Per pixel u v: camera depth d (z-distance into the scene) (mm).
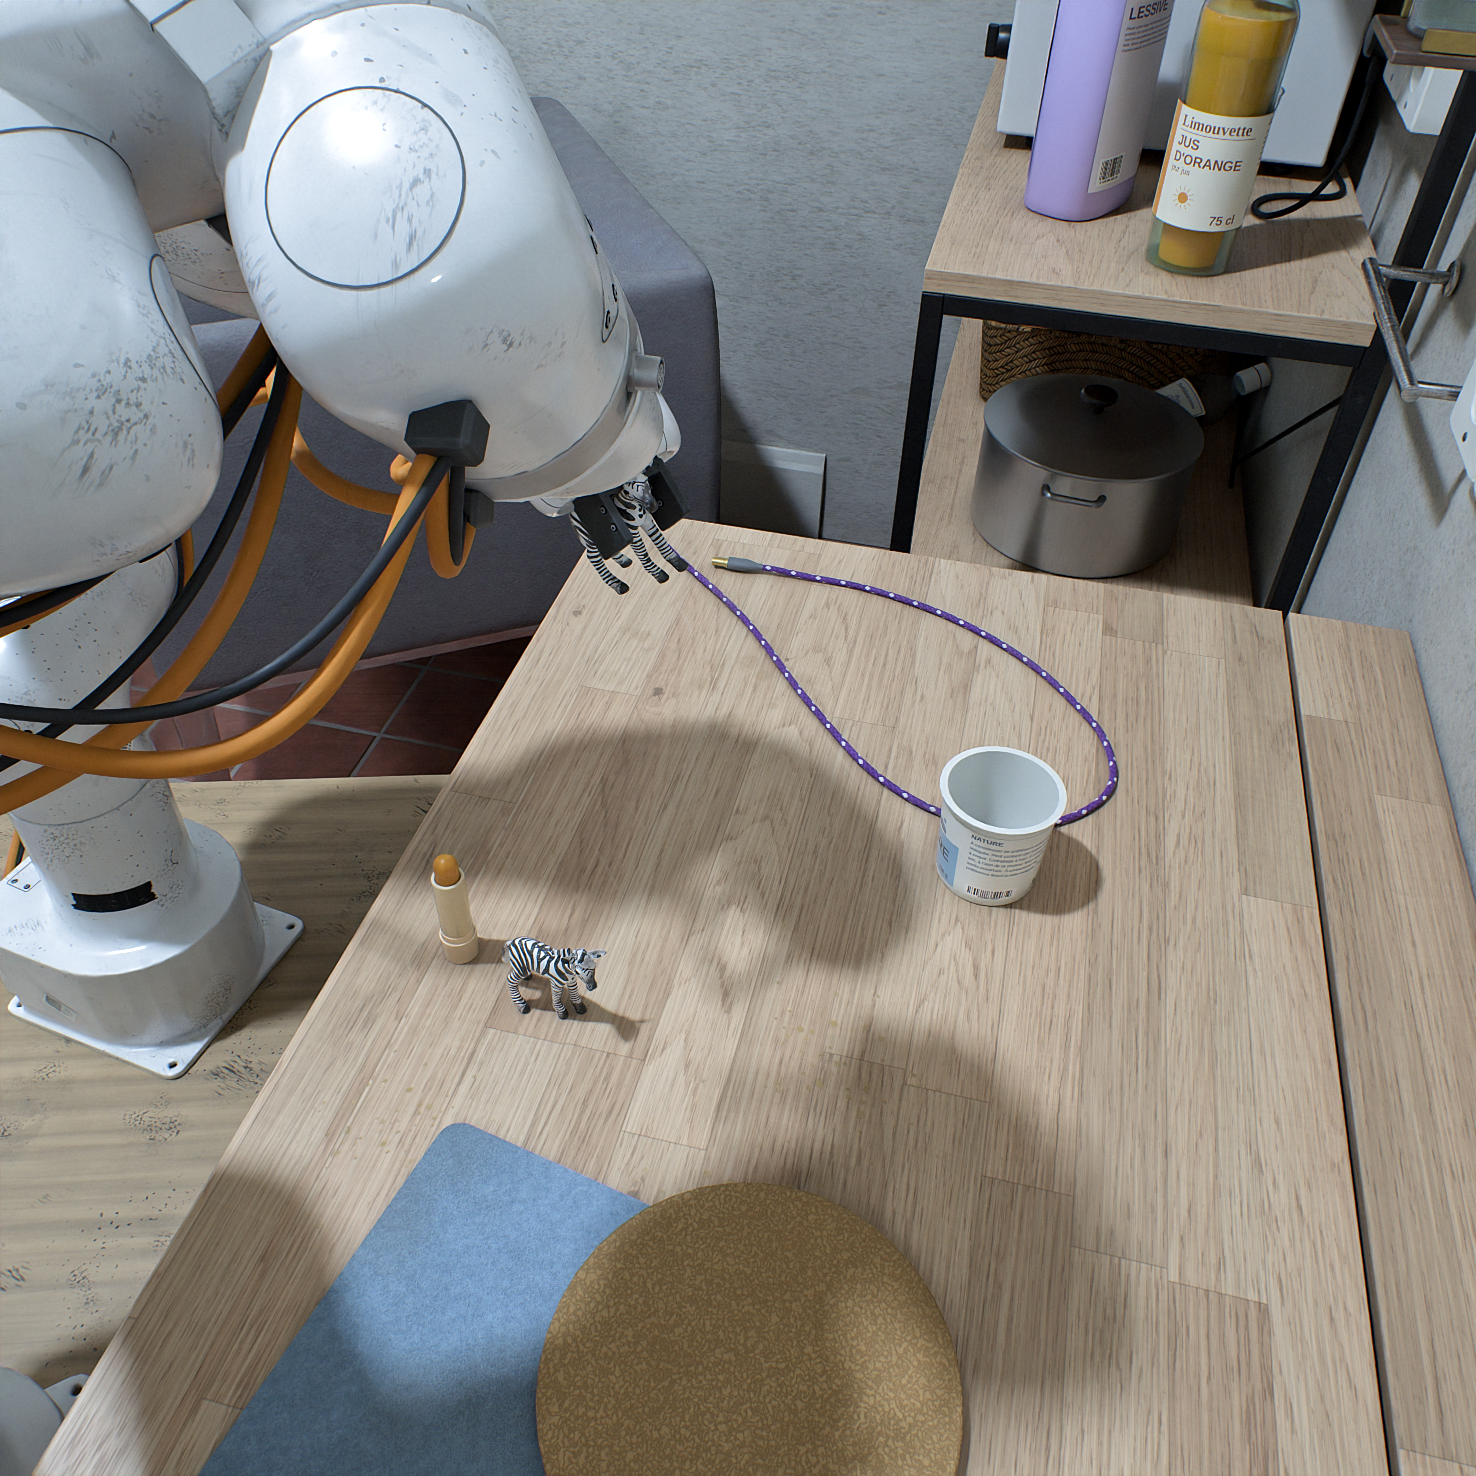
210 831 805
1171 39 1236
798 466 2242
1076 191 1173
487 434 292
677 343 1447
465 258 261
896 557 969
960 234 1161
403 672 2019
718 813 762
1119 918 710
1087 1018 660
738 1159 595
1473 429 772
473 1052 634
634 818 757
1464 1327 546
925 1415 504
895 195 1918
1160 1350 536
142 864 713
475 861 728
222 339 1272
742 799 771
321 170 260
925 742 814
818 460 2230
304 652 283
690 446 1536
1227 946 697
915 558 968
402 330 265
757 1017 654
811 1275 543
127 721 276
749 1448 492
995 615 917
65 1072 760
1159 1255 566
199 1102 748
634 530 521
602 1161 593
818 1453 492
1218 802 781
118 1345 526
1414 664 889
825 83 1840
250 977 800
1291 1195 589
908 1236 570
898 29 1773
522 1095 617
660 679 854
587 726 817
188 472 272
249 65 271
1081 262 1121
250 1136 597
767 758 799
